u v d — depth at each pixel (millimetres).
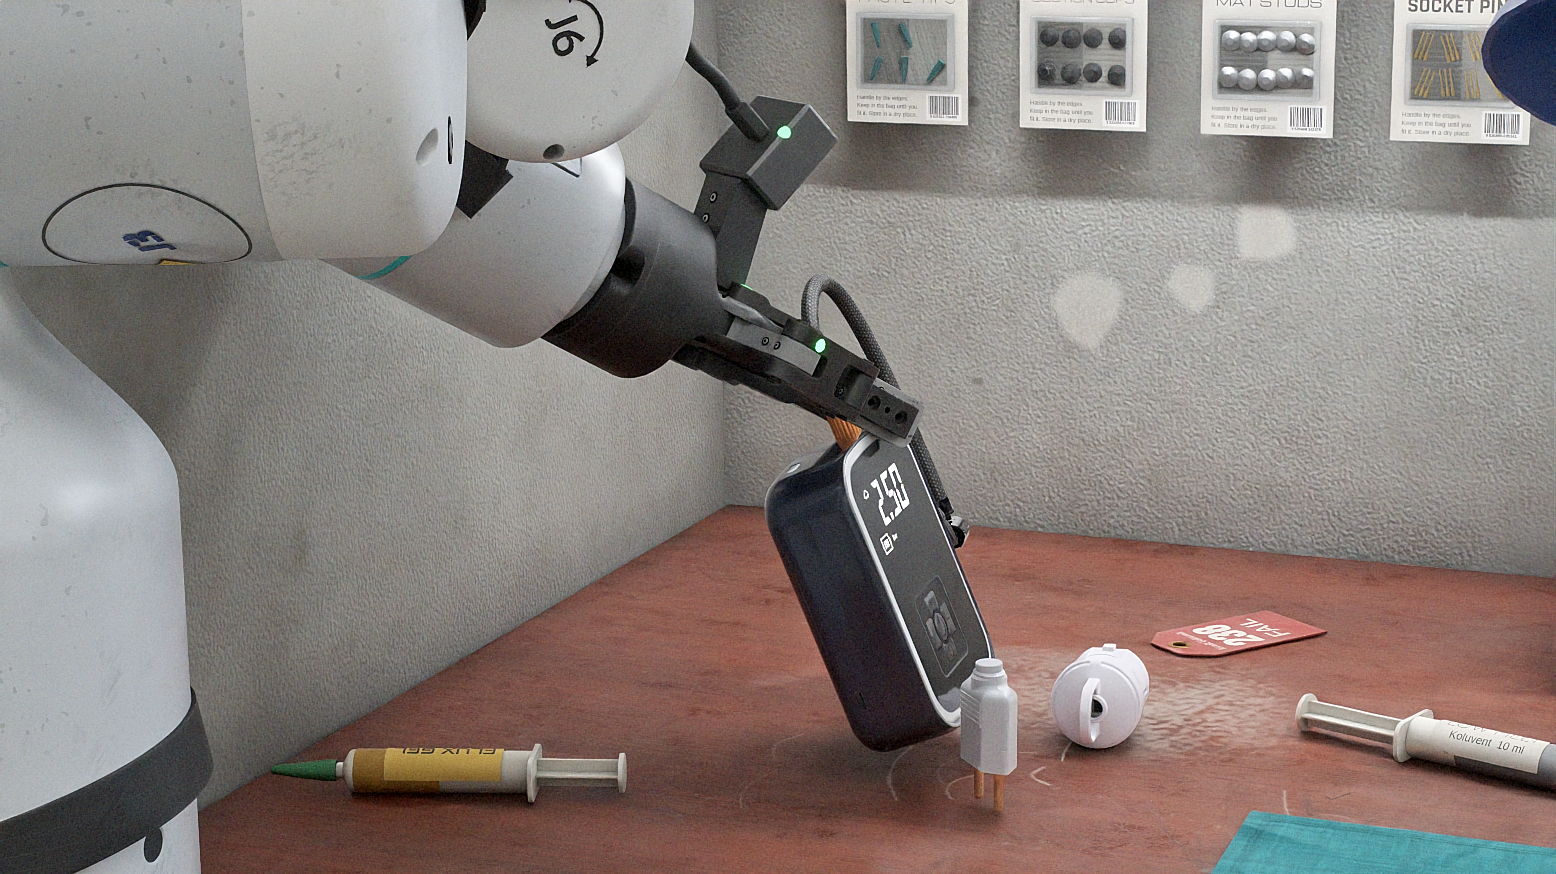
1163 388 1616
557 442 1522
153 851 644
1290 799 1219
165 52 570
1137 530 1639
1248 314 1589
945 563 1278
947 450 1674
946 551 1284
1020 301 1638
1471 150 1524
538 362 1494
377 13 570
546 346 1502
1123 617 1485
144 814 634
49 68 570
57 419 622
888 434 1248
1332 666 1400
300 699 1301
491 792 1233
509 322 1143
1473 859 1145
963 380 1661
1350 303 1566
